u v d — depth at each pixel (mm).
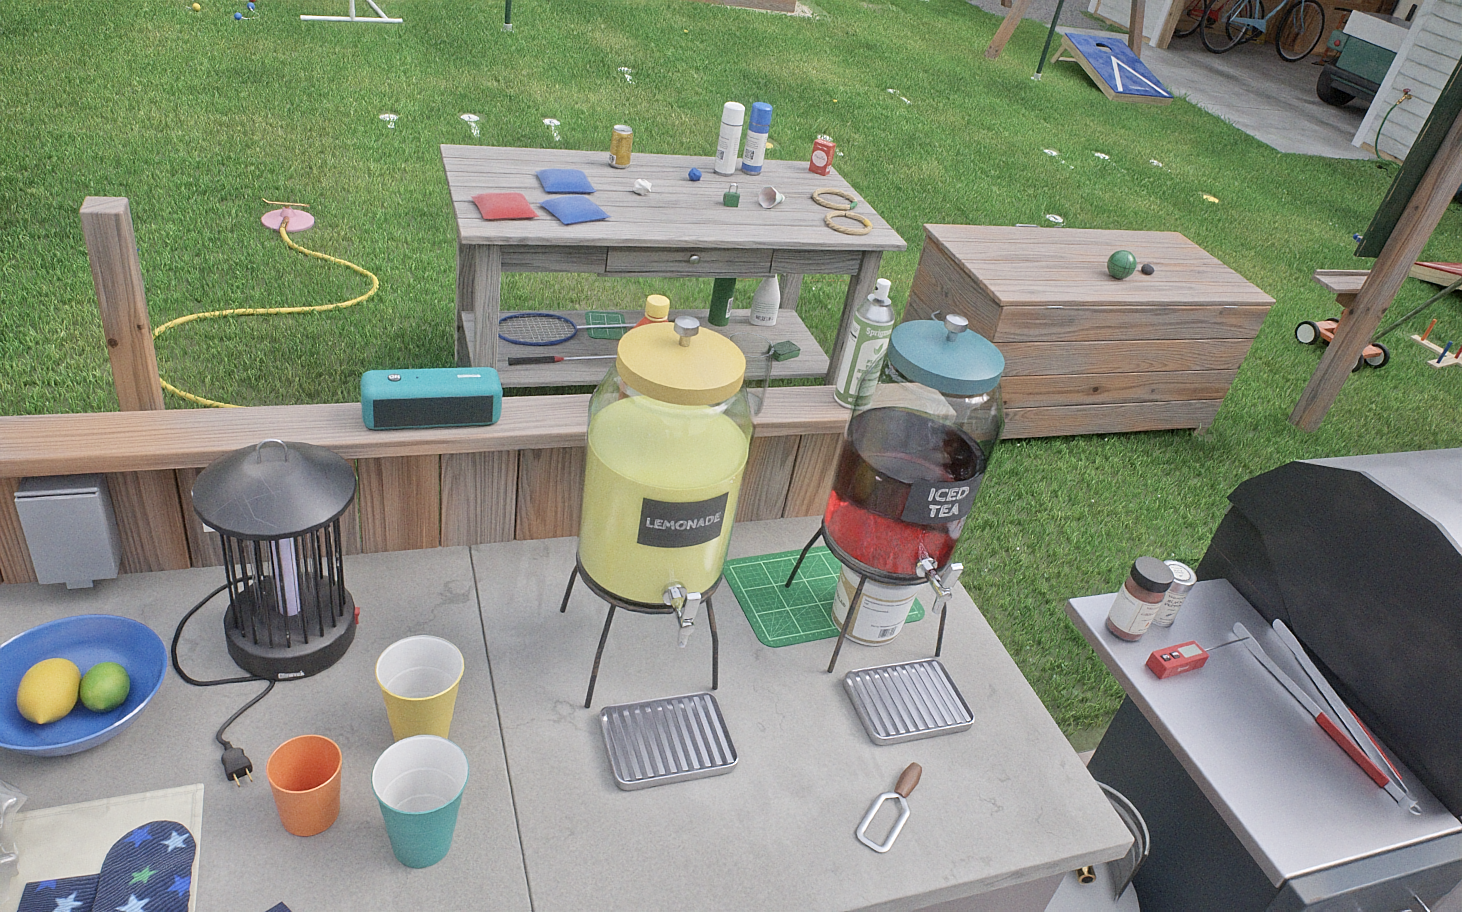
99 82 4952
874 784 1251
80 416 1198
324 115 5100
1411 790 1420
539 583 1430
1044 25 10471
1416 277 6030
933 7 10187
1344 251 6172
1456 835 1368
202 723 1153
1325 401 4107
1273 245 6040
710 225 2946
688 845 1139
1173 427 3931
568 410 1385
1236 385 4411
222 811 1072
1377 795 1401
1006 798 1269
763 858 1142
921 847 1190
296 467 1121
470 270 3264
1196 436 3942
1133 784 1998
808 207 3193
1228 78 10056
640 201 3000
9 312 3252
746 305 4202
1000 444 3699
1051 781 1303
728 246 2897
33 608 1241
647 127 5824
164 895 973
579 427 1357
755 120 3235
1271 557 1649
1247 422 4131
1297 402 4189
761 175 3351
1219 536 1766
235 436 1218
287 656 1195
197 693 1184
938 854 1186
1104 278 3576
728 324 3576
